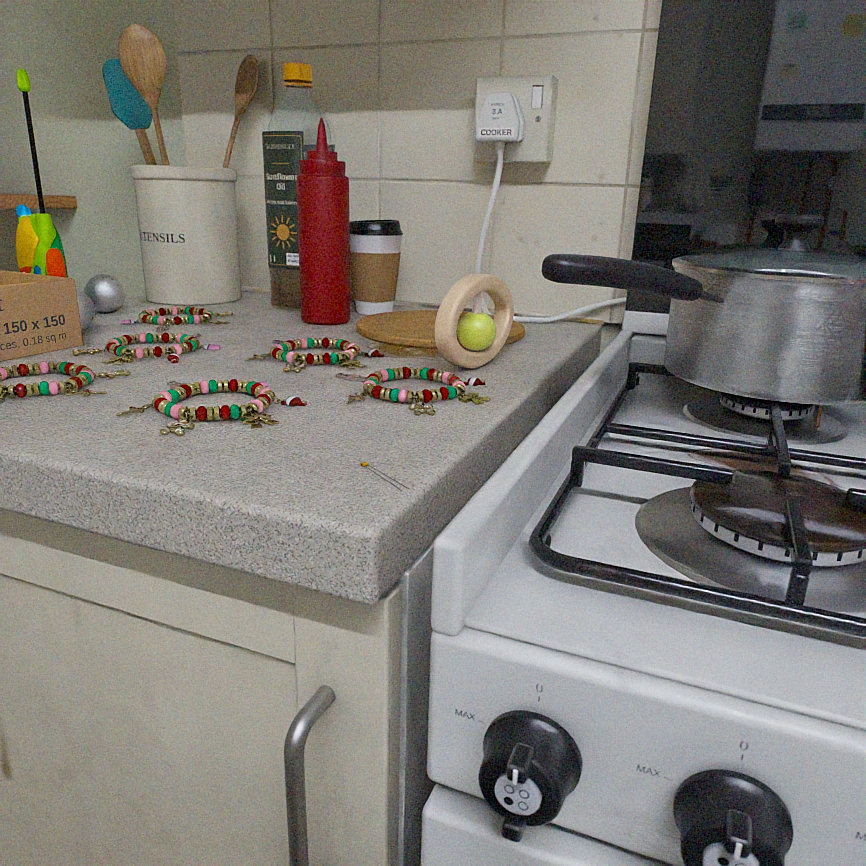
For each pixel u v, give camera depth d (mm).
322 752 381
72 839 513
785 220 548
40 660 462
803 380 510
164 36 941
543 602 324
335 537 312
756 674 279
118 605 411
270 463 376
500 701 304
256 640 375
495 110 748
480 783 286
